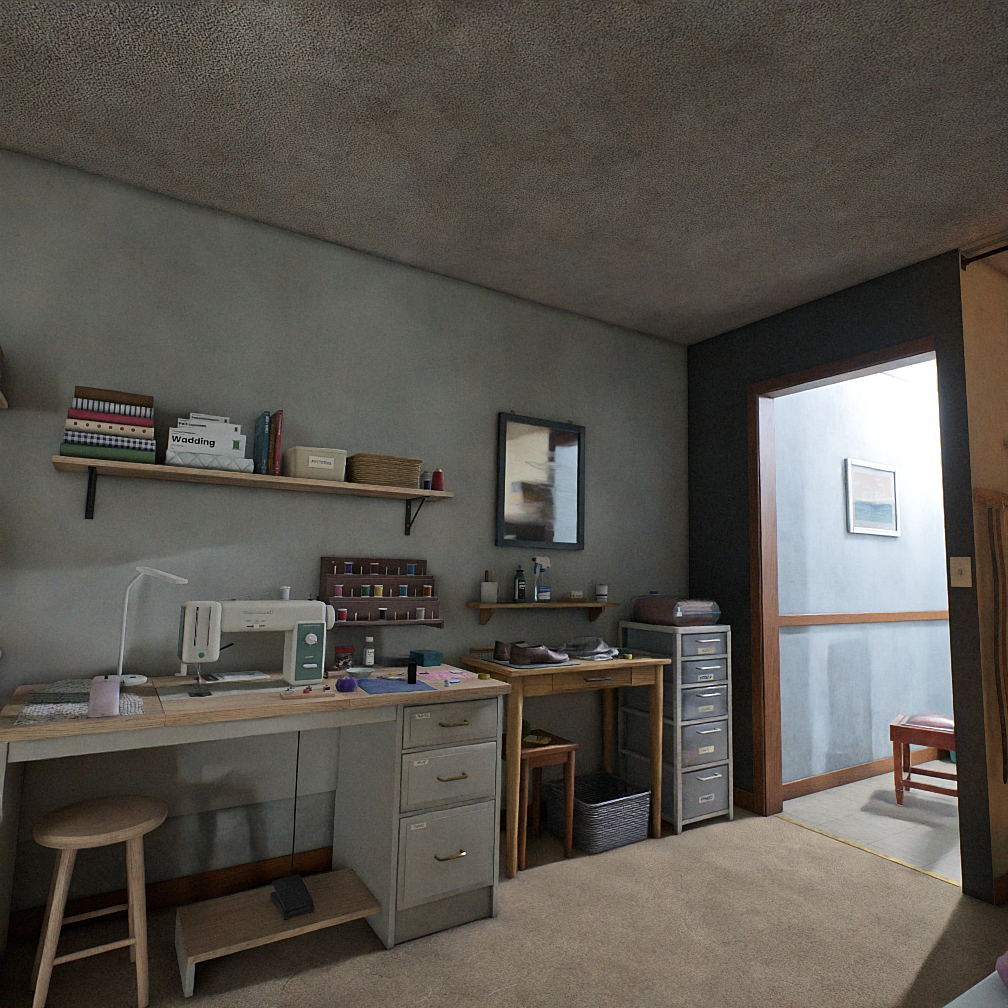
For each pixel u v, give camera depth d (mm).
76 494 2085
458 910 2061
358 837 2184
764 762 3071
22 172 2077
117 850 2069
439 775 2042
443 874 2023
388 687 2065
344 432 2578
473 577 2838
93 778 2013
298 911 1899
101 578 2104
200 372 2312
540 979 1794
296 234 2538
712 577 3419
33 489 2026
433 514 2758
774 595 3200
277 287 2482
